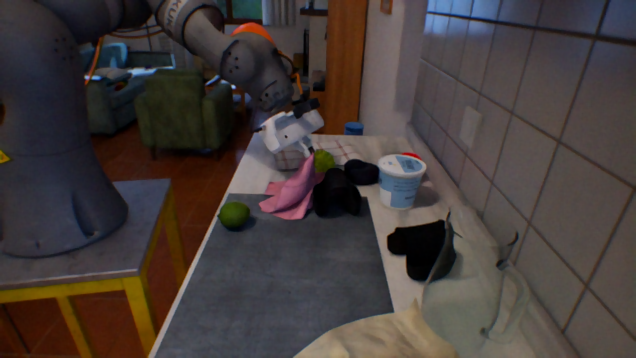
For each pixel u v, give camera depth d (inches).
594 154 18.36
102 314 66.68
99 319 65.64
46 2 25.89
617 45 17.03
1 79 21.43
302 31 240.73
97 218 27.90
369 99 98.26
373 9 94.83
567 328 19.95
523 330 22.72
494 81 29.07
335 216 34.49
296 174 34.08
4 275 24.18
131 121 166.38
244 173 42.40
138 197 34.05
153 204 33.01
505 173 27.06
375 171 40.50
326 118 120.68
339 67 112.90
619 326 16.52
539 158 22.95
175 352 20.87
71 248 26.61
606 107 17.64
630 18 16.31
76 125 25.55
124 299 70.17
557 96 21.33
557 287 20.90
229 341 21.68
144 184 36.38
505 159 27.11
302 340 21.92
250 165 44.44
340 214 34.84
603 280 17.55
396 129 64.37
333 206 36.13
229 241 30.48
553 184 21.52
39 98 22.62
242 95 160.99
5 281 23.69
